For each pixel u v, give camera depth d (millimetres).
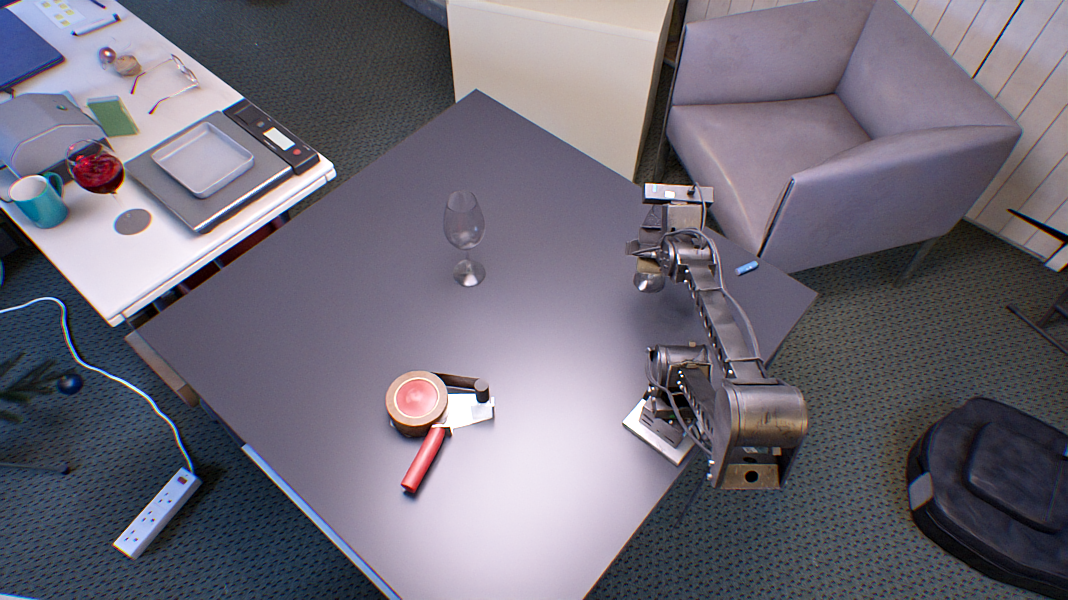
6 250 2482
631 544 1951
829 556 1940
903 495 2041
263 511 1989
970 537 1841
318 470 1258
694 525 1984
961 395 2229
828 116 2235
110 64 1944
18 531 1948
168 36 3214
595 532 1202
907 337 2349
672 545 1951
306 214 1599
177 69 1936
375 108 2956
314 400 1336
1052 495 1847
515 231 1579
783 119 2209
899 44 2113
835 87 2307
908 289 2462
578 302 1472
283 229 1573
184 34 3224
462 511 1220
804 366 2280
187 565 1903
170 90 1886
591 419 1322
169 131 1797
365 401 1336
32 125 1590
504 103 2478
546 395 1349
